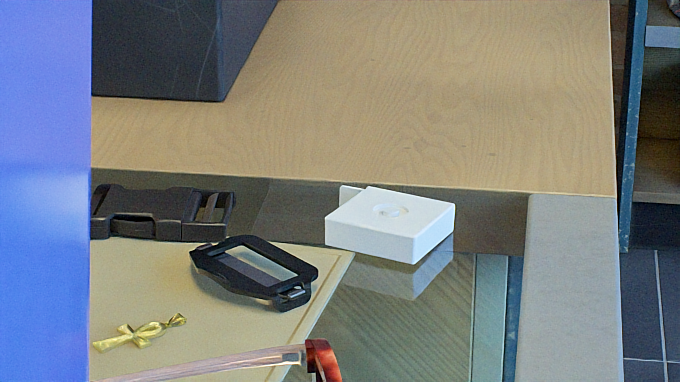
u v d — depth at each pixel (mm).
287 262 808
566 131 993
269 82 1065
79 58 307
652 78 3132
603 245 853
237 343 756
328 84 1063
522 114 1017
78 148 313
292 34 1151
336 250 842
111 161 949
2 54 236
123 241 850
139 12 1013
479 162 950
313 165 945
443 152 963
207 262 807
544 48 1127
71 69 298
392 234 826
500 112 1020
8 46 240
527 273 825
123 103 1031
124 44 1023
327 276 816
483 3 1215
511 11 1199
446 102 1035
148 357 744
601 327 775
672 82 3130
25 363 270
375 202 860
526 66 1095
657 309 2812
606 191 914
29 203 265
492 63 1100
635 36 2840
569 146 972
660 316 2792
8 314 253
